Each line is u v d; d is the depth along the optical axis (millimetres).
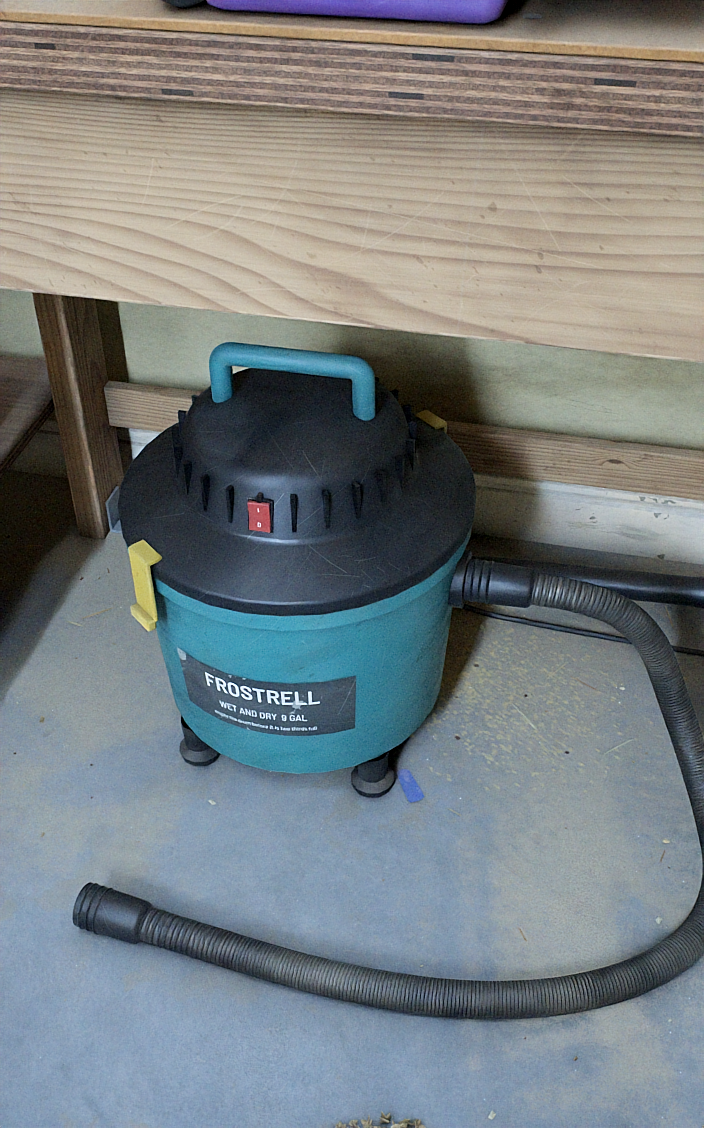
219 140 678
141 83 636
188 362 1683
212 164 688
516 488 1656
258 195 693
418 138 651
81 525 1710
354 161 667
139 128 685
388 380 1625
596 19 600
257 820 1345
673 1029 1151
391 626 1204
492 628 1569
